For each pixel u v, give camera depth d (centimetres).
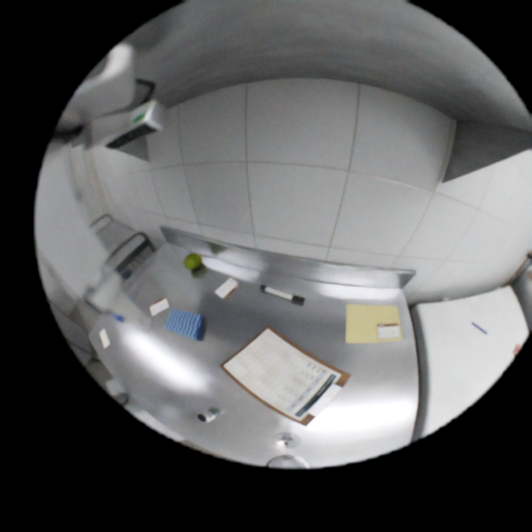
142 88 7.0
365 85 15.4
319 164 25.8
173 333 22.2
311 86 17.5
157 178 34.8
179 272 39.5
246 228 38.6
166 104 17.5
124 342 12.2
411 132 18.1
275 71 13.9
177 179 33.6
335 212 30.9
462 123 11.3
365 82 14.2
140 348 13.9
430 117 14.9
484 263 27.7
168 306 28.2
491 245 23.1
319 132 22.4
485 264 27.7
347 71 12.1
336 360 22.5
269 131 23.7
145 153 28.3
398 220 28.6
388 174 23.8
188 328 23.4
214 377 16.0
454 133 14.5
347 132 21.4
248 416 9.0
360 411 9.6
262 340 26.1
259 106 20.9
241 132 24.4
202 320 27.2
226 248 42.6
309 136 23.1
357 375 18.4
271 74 15.0
